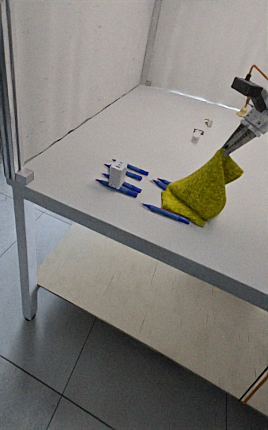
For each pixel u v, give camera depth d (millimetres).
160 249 648
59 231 1572
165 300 1112
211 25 1587
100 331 1153
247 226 763
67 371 1021
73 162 885
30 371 1004
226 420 991
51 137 945
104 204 735
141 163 959
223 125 1451
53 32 775
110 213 709
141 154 1015
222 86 1710
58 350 1071
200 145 1179
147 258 1277
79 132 1078
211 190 707
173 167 975
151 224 701
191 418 976
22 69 705
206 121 1457
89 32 977
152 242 649
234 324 1082
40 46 735
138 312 1050
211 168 707
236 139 708
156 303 1094
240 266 634
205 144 1197
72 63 934
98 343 1114
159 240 658
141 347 1130
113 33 1189
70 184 783
